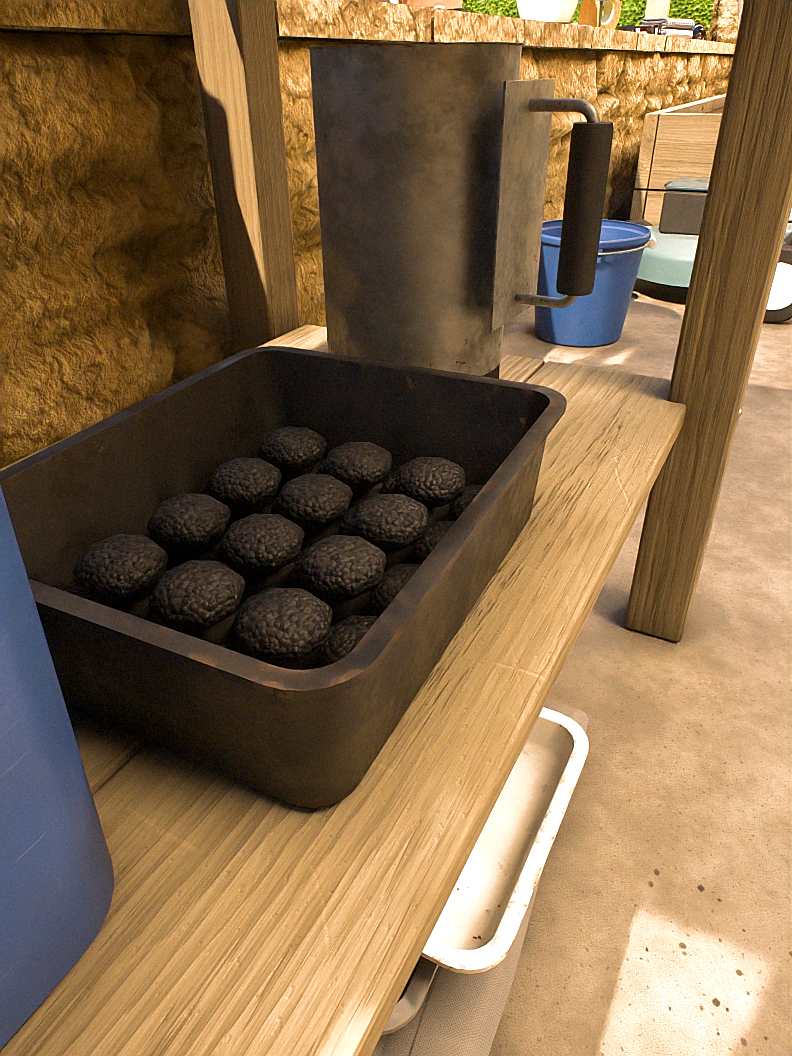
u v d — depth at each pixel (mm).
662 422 624
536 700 356
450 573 341
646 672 745
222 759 305
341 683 245
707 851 574
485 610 412
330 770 284
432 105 480
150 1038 232
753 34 515
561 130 1761
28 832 214
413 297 544
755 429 1229
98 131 681
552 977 497
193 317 847
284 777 290
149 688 300
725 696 715
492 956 391
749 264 582
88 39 681
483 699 354
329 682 245
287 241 828
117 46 691
